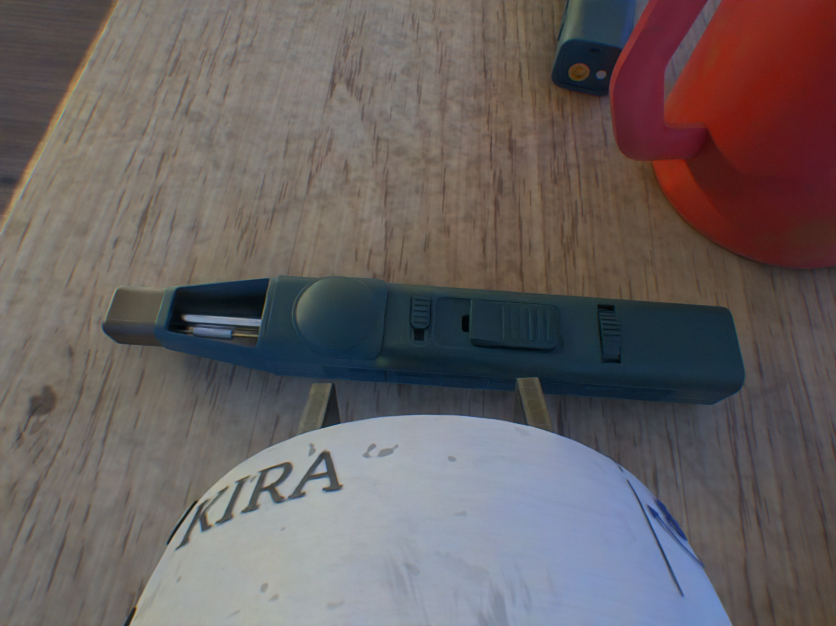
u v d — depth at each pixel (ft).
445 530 0.172
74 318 0.471
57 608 0.376
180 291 0.435
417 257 0.513
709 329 0.420
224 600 0.165
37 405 0.436
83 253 0.499
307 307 0.406
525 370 0.405
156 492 0.411
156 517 0.404
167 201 0.528
